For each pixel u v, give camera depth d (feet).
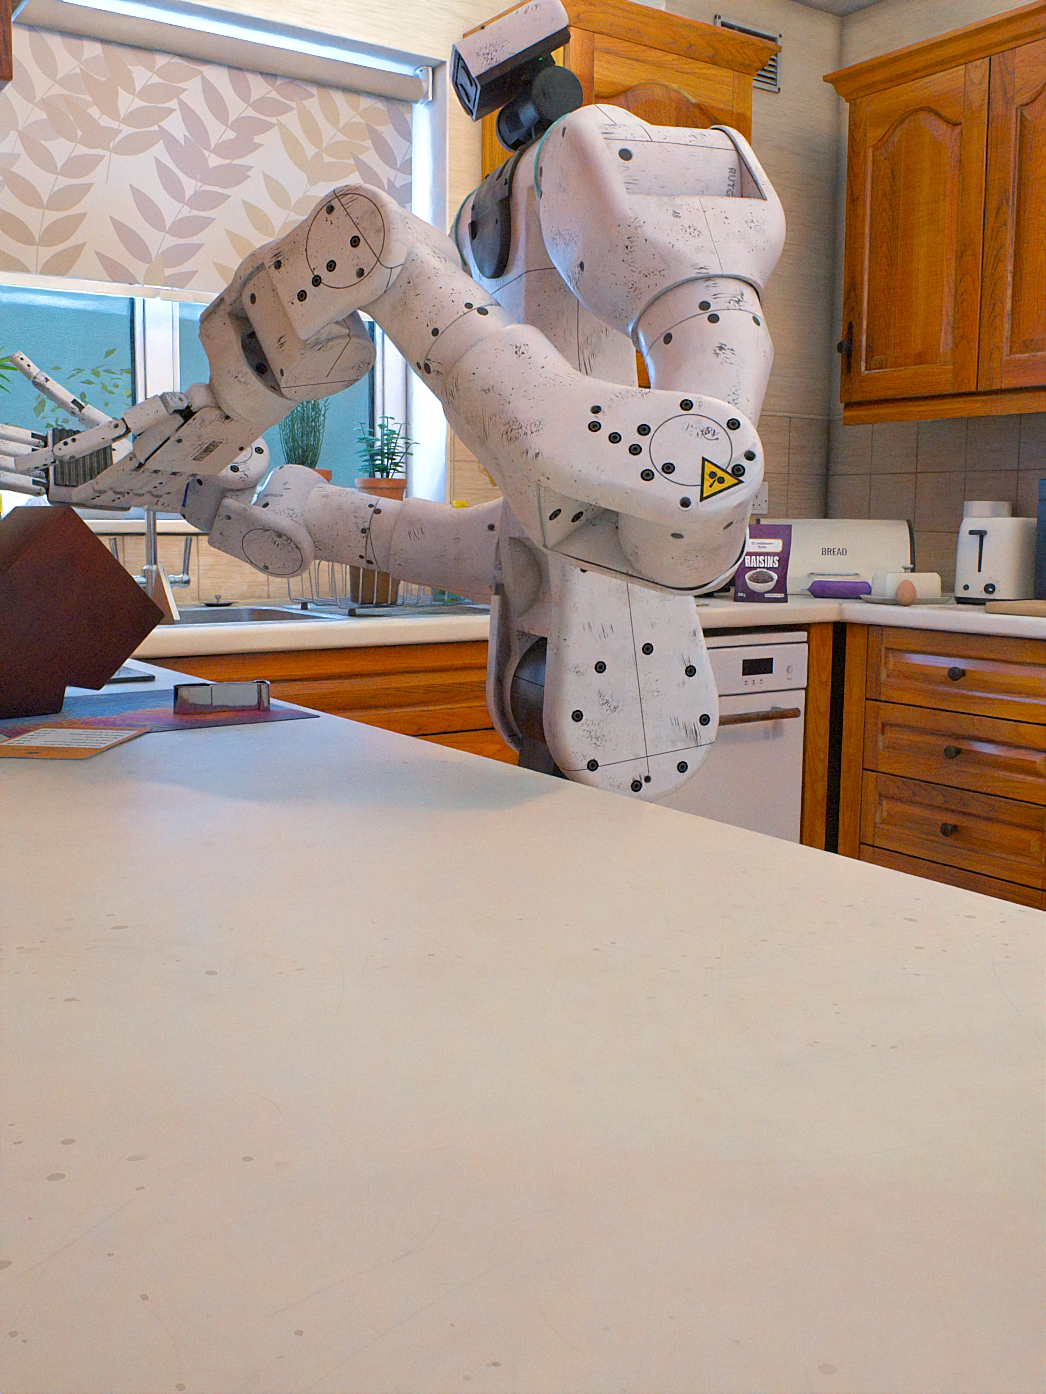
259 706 3.898
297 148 9.240
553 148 3.159
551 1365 0.885
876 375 10.230
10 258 8.261
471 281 2.974
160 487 3.645
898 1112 1.274
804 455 11.891
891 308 10.074
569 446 2.667
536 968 1.683
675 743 3.806
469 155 9.653
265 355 3.389
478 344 2.851
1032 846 8.353
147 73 8.596
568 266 3.115
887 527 10.602
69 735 3.403
